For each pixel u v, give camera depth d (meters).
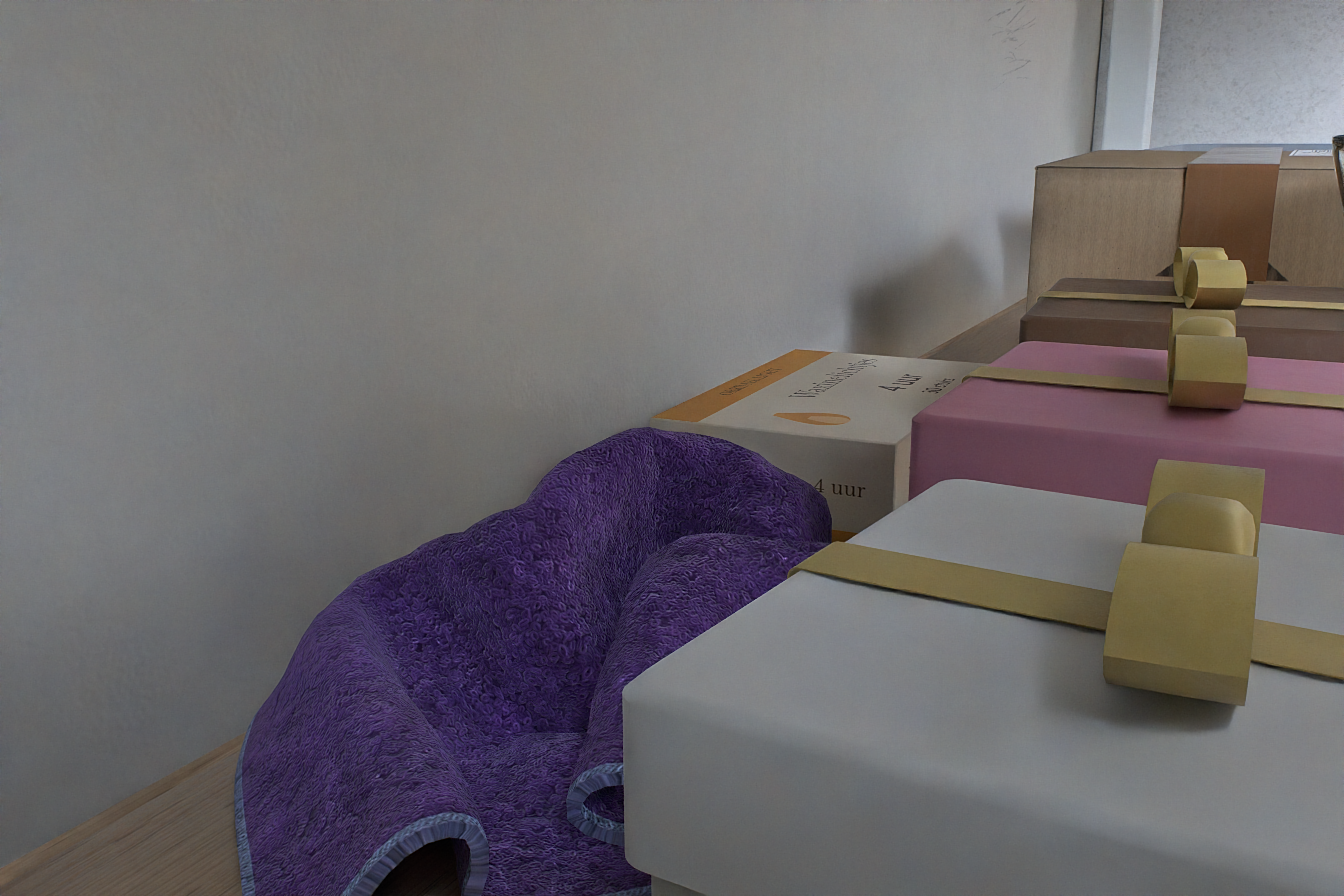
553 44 0.601
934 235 1.177
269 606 0.478
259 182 0.451
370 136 0.498
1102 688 0.198
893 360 0.719
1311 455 0.327
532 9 0.583
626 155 0.671
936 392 0.638
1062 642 0.215
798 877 0.187
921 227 1.140
